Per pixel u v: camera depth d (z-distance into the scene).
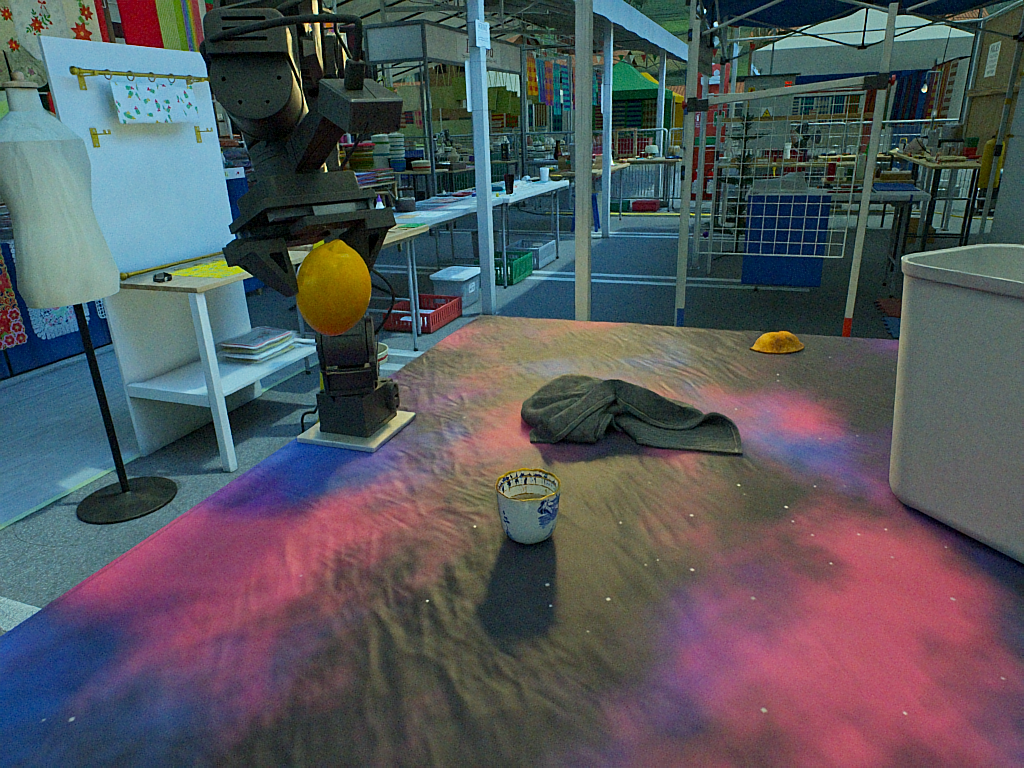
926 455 0.803
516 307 5.154
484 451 1.044
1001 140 4.959
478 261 5.895
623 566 0.762
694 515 0.855
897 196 4.731
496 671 0.622
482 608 0.704
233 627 0.689
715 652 0.634
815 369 1.332
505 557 0.786
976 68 7.207
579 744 0.545
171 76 2.797
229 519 0.884
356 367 1.127
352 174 0.579
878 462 0.969
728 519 0.844
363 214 0.576
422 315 4.533
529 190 5.914
